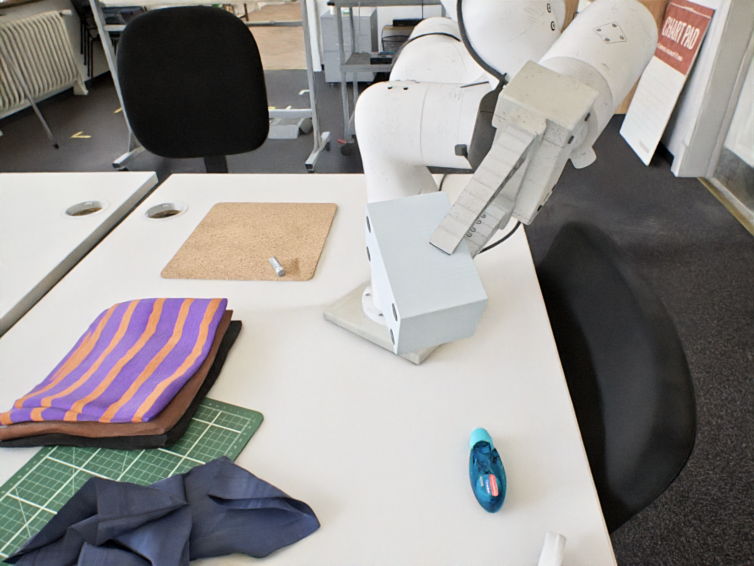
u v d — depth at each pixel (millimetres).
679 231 2429
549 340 738
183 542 483
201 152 1817
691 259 2230
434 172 3100
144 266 941
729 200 2665
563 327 825
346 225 1042
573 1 4111
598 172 3015
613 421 613
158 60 1659
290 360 723
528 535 507
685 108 2900
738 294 2017
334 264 924
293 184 1217
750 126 2563
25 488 567
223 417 639
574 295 816
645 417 536
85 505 503
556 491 544
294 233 1012
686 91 2894
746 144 2606
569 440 597
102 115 4325
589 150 440
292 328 781
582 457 577
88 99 4763
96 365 701
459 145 587
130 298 860
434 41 691
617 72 410
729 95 2668
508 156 345
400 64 682
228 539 499
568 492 543
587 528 510
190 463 586
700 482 1361
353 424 627
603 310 737
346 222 1052
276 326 786
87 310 837
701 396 1601
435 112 588
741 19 2480
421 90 599
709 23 2664
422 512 530
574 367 770
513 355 716
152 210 1144
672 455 501
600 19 427
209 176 1274
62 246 996
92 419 609
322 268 914
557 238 877
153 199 1176
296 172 3175
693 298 2006
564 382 671
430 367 702
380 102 605
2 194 1209
